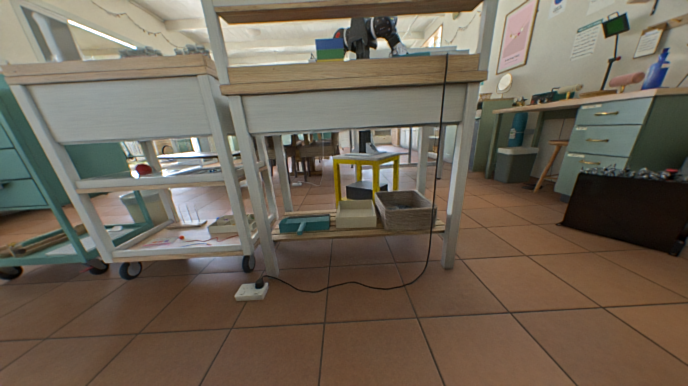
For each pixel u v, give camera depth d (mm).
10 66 697
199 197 2427
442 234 1009
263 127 768
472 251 1114
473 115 757
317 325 736
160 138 808
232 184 849
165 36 4331
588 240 1155
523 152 2182
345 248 1209
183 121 778
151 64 703
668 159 1260
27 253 1069
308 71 689
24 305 906
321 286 921
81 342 722
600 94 1399
